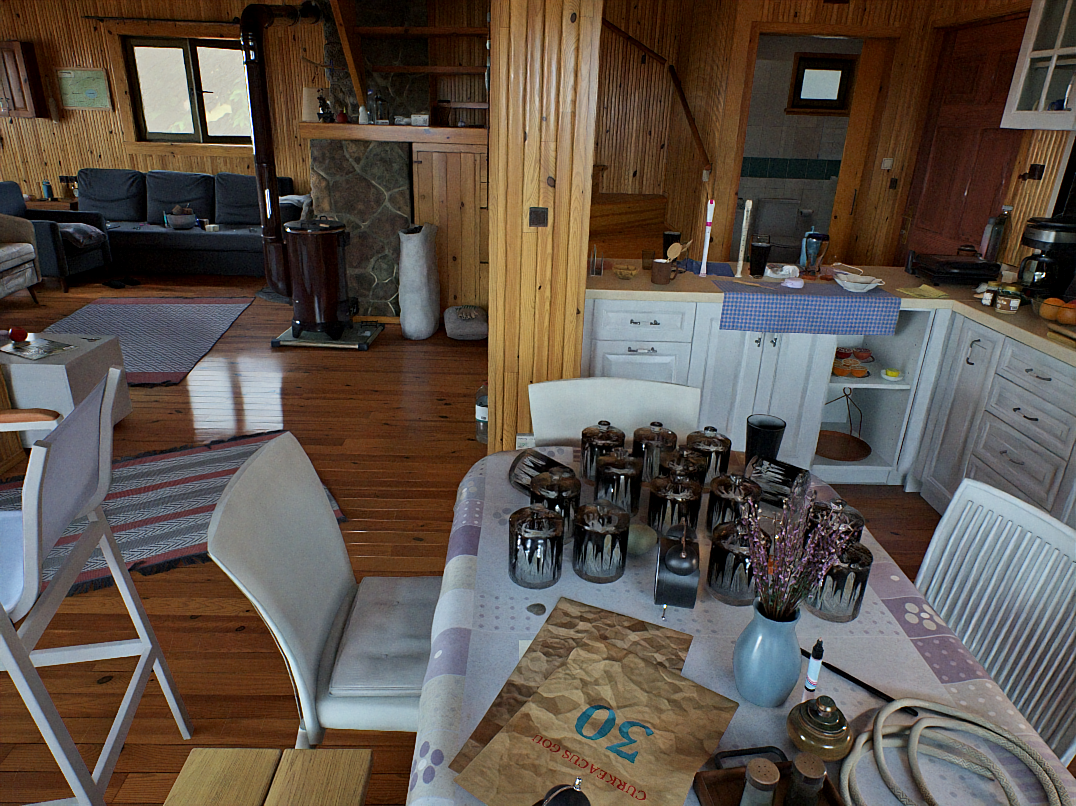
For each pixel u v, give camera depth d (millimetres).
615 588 1288
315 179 5091
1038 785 924
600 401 1966
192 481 3104
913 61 4331
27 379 3176
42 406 3227
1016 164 3396
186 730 1844
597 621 1200
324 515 1630
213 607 2343
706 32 4921
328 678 1433
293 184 7314
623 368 2984
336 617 1608
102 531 1591
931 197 4214
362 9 5290
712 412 3070
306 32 6791
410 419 3814
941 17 4065
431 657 1128
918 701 1037
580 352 2737
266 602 1271
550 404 1948
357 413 3865
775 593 975
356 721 1381
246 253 6625
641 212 5923
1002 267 3476
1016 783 931
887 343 3276
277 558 1388
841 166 4701
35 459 1121
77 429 1323
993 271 3009
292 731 1890
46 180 7247
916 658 1144
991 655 1396
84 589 2397
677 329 2931
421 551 2679
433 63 5674
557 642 1149
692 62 5306
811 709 960
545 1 2294
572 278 2632
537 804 747
